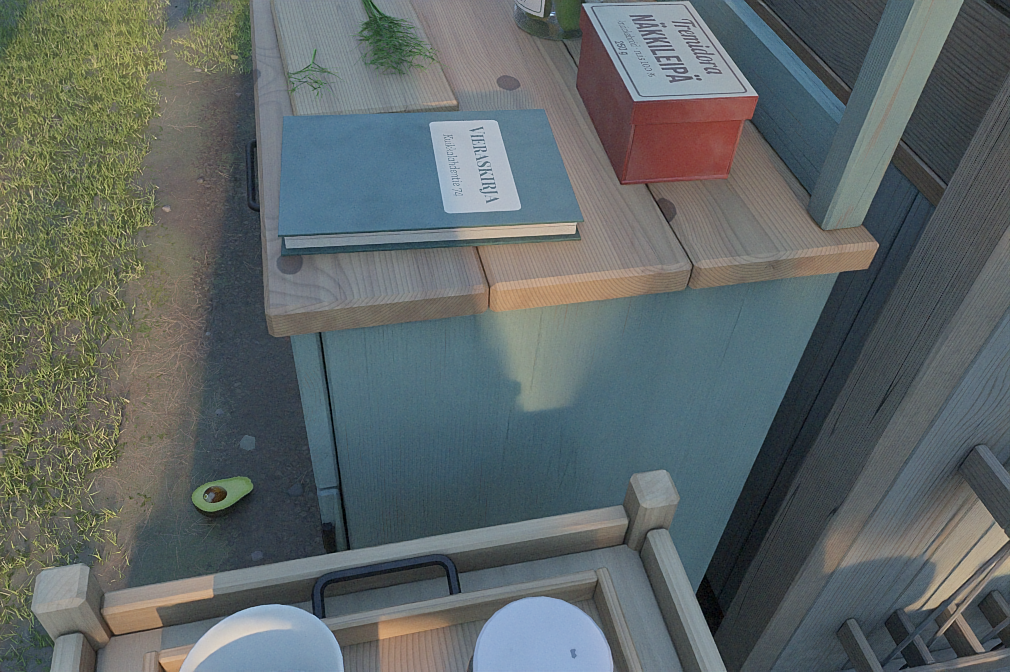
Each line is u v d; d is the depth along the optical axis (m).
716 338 0.713
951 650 1.210
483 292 0.586
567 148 0.714
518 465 0.780
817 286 0.694
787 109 0.699
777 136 0.719
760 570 1.013
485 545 0.592
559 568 0.614
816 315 0.721
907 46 0.545
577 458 0.794
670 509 0.596
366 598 0.589
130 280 1.822
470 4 0.899
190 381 1.634
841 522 0.855
